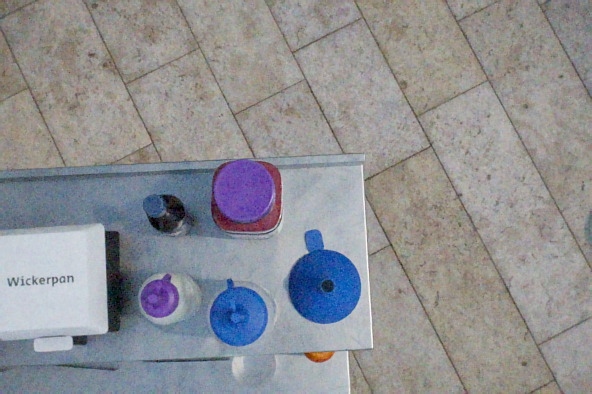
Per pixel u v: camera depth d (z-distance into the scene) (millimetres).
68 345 853
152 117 2393
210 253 984
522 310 2320
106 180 995
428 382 2295
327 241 985
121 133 2388
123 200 992
